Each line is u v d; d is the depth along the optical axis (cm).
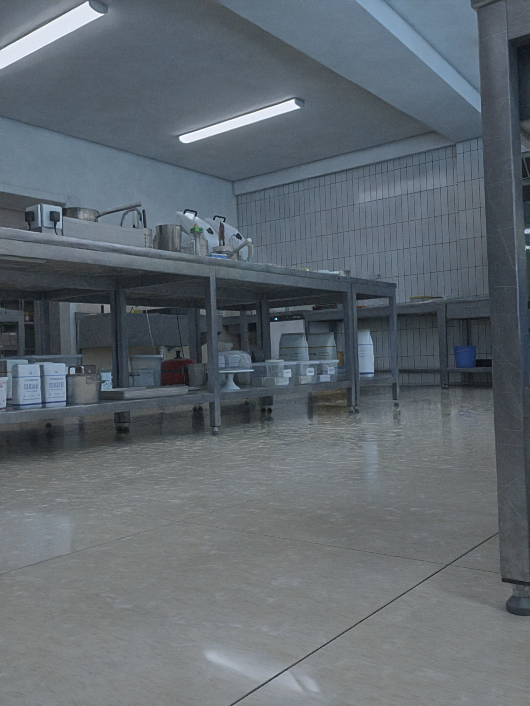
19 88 584.3
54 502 177.2
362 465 218.4
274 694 71.1
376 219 789.9
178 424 390.5
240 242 479.2
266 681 74.1
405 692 70.4
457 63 567.4
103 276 351.5
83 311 713.1
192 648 83.3
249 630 88.2
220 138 735.0
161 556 123.7
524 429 89.1
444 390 642.8
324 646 82.4
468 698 68.7
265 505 163.8
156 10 464.1
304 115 675.2
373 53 502.0
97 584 109.2
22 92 593.0
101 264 274.4
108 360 736.6
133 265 287.7
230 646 83.5
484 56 91.5
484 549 120.4
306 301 519.2
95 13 452.1
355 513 151.8
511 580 90.3
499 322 90.7
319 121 693.9
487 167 91.4
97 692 73.0
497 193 90.6
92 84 581.8
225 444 287.6
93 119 664.2
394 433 304.5
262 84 595.4
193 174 853.2
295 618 91.7
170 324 725.8
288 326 795.6
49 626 92.2
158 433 344.0
